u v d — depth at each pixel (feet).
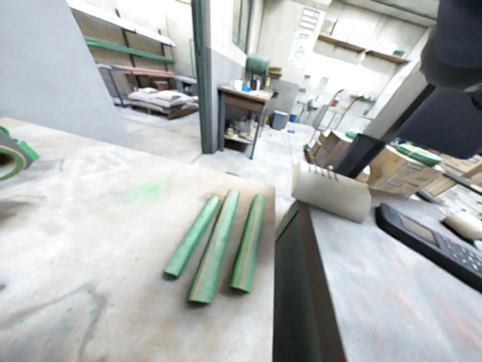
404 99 1.440
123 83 7.408
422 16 9.065
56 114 1.238
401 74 11.317
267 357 0.372
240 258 0.501
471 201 5.115
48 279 0.396
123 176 0.761
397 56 10.564
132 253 0.490
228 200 0.704
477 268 0.503
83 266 0.434
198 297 0.386
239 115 8.567
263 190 0.939
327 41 11.264
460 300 0.447
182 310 0.406
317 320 0.400
